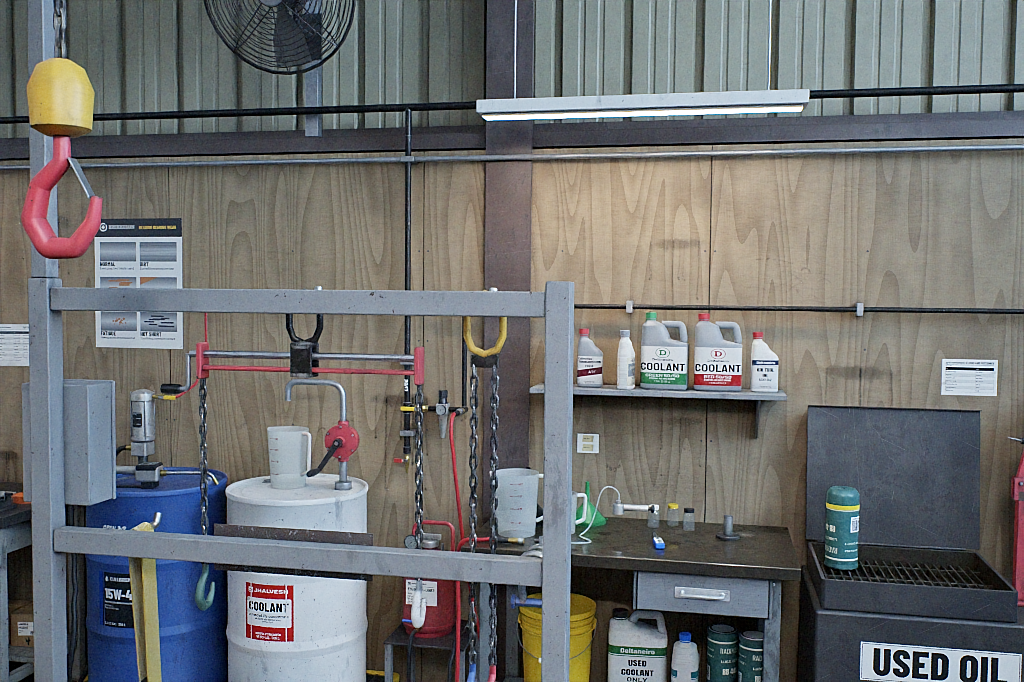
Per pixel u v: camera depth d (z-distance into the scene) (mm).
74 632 3913
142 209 4484
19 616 4365
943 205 3772
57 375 2132
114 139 4713
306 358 2072
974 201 3748
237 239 4393
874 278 3837
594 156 3988
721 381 3810
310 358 2071
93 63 4722
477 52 4327
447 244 4191
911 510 3748
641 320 4035
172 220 4454
